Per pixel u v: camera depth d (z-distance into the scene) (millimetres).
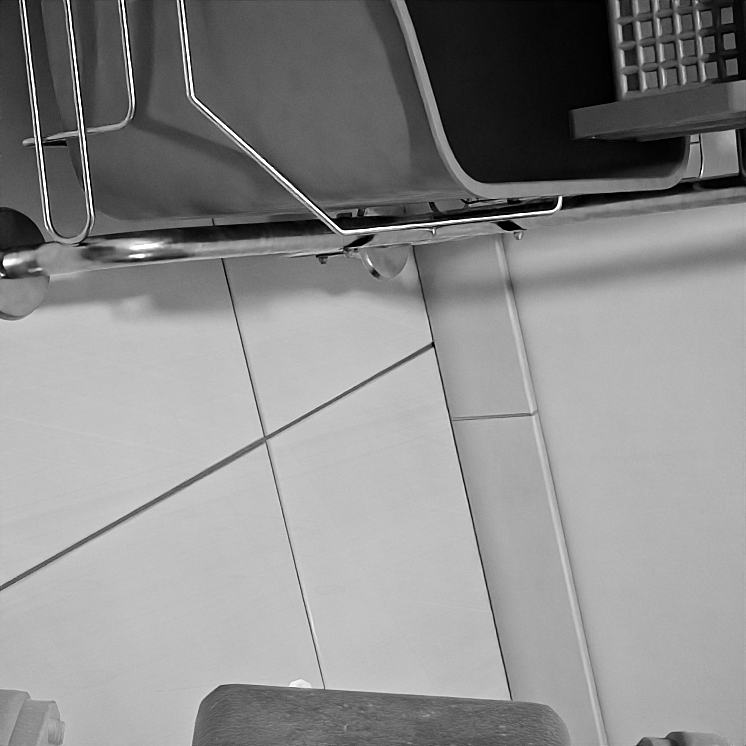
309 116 1253
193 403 1651
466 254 1891
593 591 1941
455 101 1567
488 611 1994
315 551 1771
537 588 1959
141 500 1593
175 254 1341
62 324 1533
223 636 1663
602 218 1513
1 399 1477
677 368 1825
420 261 1920
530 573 1959
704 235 1773
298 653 1743
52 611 1506
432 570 1918
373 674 1830
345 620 1801
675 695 1928
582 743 1985
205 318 1669
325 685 1775
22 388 1495
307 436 1771
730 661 1885
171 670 1609
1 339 1480
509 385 1908
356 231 1299
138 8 1308
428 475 1922
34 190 1517
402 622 1872
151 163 1337
